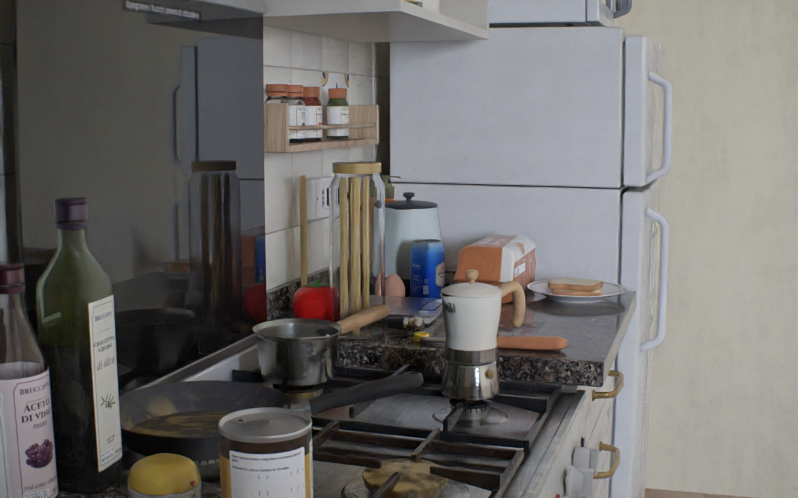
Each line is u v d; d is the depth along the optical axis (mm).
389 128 2350
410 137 2152
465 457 1170
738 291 2871
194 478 887
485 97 2087
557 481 1196
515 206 2096
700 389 2944
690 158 2870
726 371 2911
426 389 1346
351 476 1108
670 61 2853
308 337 1340
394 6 1456
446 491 1057
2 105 1059
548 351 1491
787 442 2875
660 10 2842
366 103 2190
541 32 2030
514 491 1061
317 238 1955
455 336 1291
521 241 1963
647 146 2031
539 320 1716
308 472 745
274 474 722
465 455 1177
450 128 2120
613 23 2316
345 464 1076
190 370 1345
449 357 1302
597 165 2028
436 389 1342
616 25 2386
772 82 2764
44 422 842
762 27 2752
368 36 1940
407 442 1183
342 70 2042
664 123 2005
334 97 1901
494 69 2073
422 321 1602
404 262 1930
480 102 2092
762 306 2853
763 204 2817
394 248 1935
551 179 2063
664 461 3007
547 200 2072
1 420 785
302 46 1842
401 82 2142
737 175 2831
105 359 916
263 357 1369
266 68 1700
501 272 1848
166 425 1162
